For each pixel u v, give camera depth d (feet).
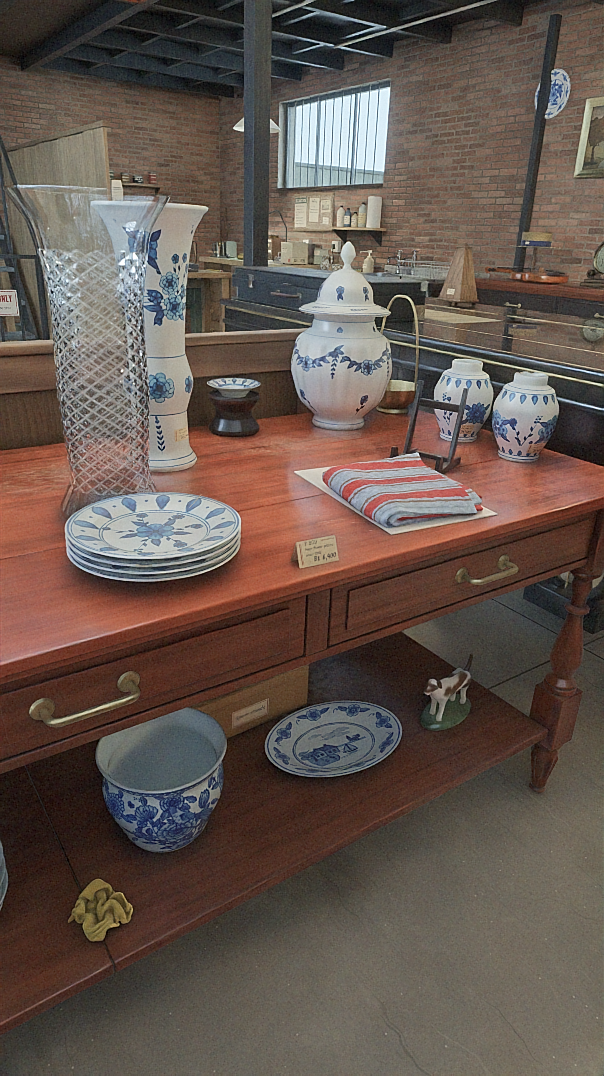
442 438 5.060
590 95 13.540
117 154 23.079
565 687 4.832
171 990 3.801
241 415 4.875
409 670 5.557
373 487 3.640
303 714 4.851
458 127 16.236
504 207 15.638
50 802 4.142
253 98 11.326
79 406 4.632
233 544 2.928
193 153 24.451
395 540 3.315
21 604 2.621
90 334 13.949
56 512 3.472
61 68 20.441
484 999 3.822
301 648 3.215
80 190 12.843
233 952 4.015
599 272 12.460
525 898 4.423
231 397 4.851
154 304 3.771
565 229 14.527
